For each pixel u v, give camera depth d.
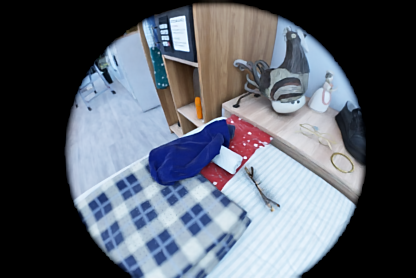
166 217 0.290
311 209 0.305
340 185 0.353
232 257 0.250
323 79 0.555
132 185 0.339
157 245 0.251
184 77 0.794
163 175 0.331
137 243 0.252
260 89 0.512
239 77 0.623
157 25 0.500
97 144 1.327
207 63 0.470
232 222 0.276
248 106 0.588
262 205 0.320
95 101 2.088
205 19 0.362
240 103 0.607
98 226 0.268
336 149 0.407
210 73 0.506
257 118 0.526
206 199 0.314
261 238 0.272
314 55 0.524
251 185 0.357
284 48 0.614
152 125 1.500
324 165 0.371
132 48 1.189
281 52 0.638
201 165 0.352
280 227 0.284
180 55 0.502
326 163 0.372
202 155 0.376
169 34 0.470
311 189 0.340
